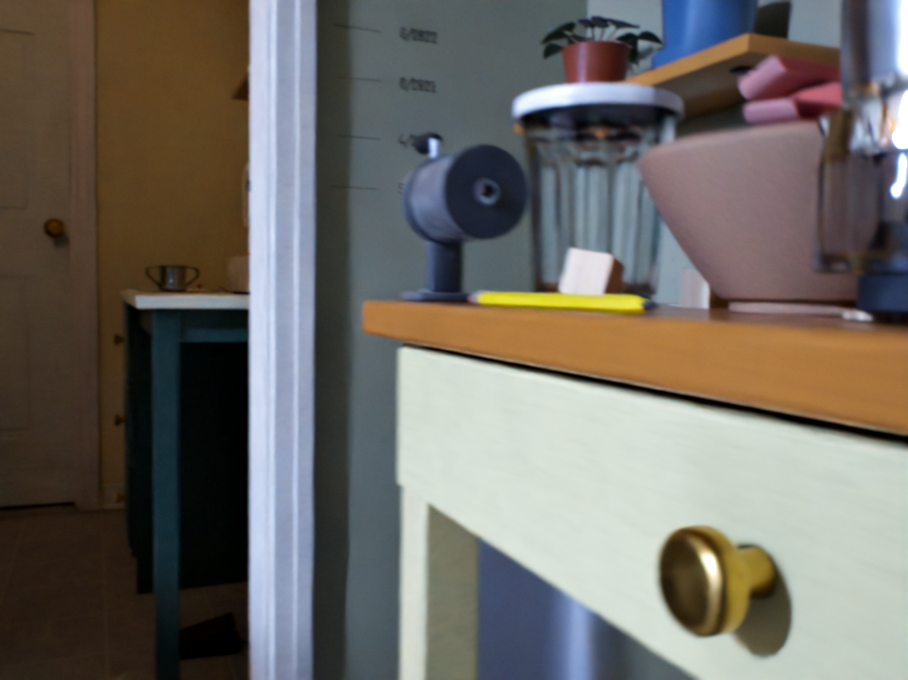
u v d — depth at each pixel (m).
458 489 0.448
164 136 2.895
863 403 0.203
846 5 0.249
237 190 2.998
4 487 2.851
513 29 1.291
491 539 0.411
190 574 2.144
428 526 0.550
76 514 2.817
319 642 1.234
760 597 0.241
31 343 2.862
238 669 1.698
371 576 1.258
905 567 0.201
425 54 1.240
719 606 0.224
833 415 0.212
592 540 0.328
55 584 2.160
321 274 1.201
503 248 1.307
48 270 2.861
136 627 1.898
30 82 2.813
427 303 0.481
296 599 1.199
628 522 0.305
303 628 1.206
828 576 0.222
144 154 2.874
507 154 0.529
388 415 1.253
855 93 0.244
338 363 1.219
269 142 1.162
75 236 2.809
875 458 0.209
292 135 1.161
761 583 0.238
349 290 1.218
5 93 2.782
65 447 2.915
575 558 0.339
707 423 0.266
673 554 0.240
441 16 1.246
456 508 0.451
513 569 0.854
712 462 0.264
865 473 0.211
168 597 1.464
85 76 2.779
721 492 0.260
